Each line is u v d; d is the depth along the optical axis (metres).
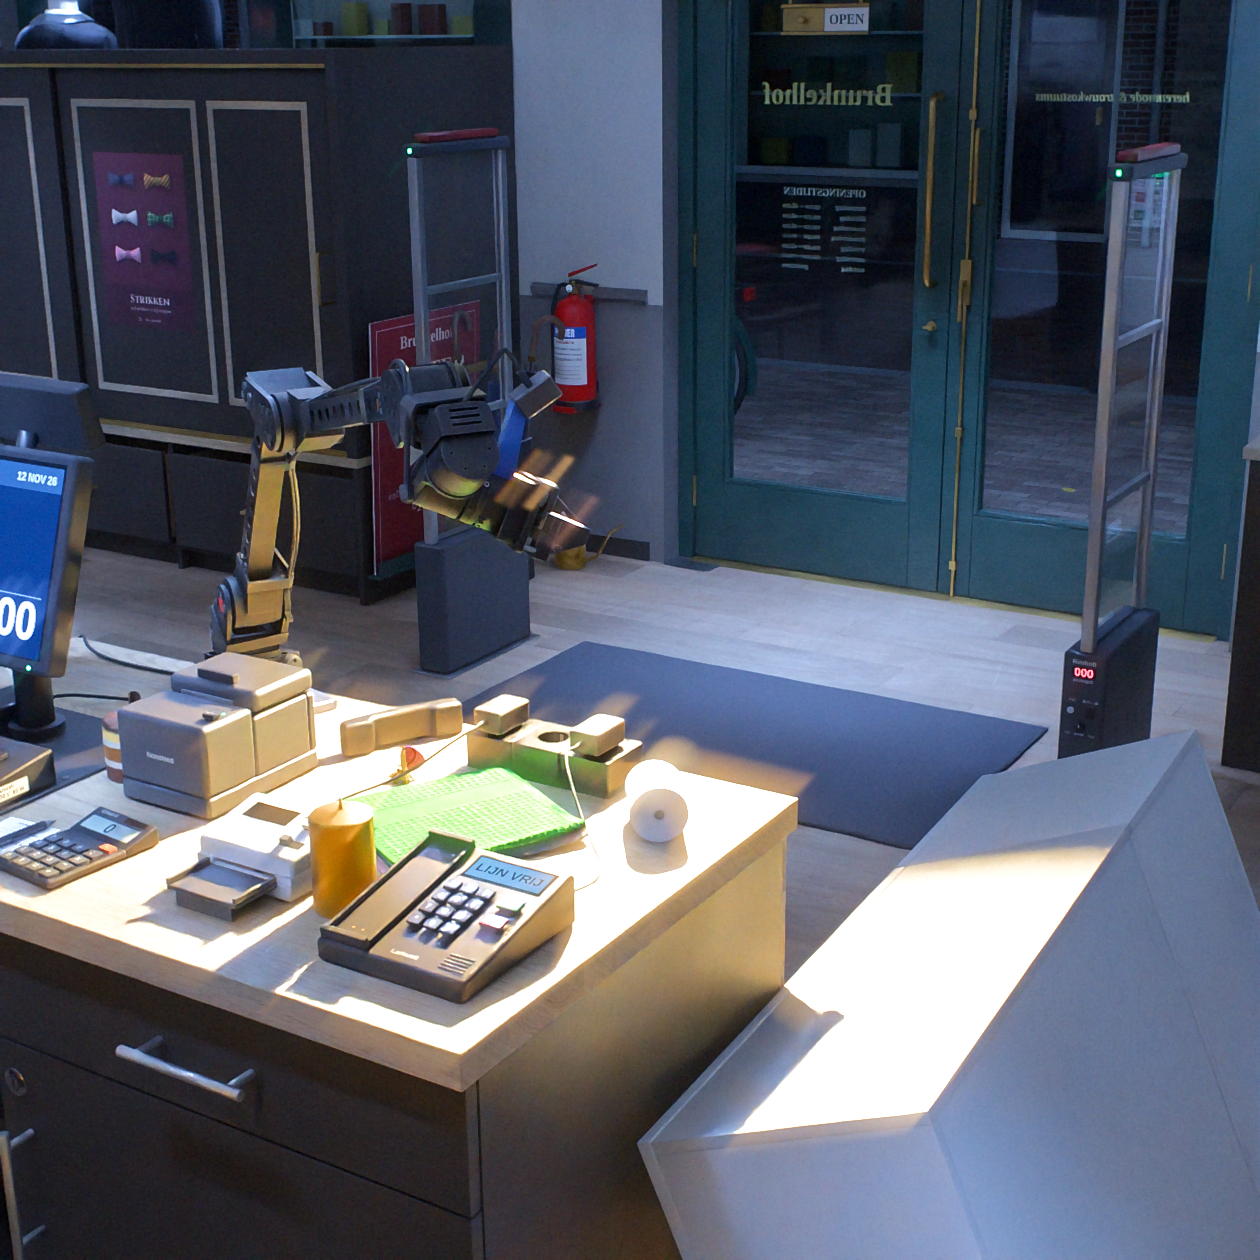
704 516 6.641
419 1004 1.759
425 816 2.132
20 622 2.241
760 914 2.203
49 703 2.421
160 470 6.519
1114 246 4.115
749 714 5.154
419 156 5.051
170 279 6.303
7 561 2.256
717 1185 1.935
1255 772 4.735
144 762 2.196
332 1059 1.795
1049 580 6.011
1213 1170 2.354
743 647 5.729
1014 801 2.715
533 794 2.191
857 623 5.946
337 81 5.666
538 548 1.749
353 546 6.134
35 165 6.452
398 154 5.965
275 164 5.925
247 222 6.053
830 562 6.420
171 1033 1.917
